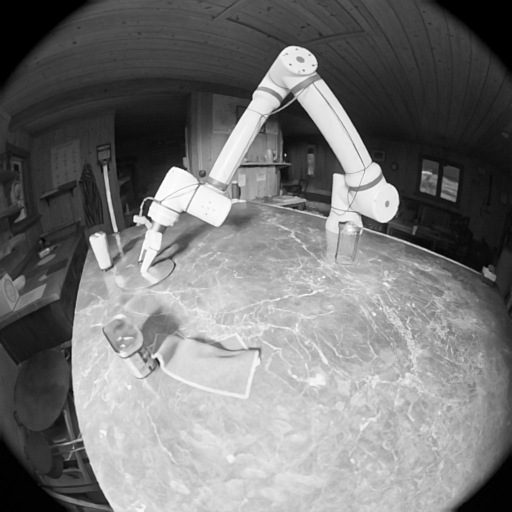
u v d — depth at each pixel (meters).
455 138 1.598
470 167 2.095
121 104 1.345
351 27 0.431
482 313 0.326
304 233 0.907
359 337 0.354
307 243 0.797
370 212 0.679
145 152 3.836
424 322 0.360
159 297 0.479
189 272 0.597
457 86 0.472
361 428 0.189
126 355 0.227
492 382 0.140
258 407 0.241
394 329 0.359
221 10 0.365
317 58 0.927
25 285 0.556
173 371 0.283
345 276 0.565
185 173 0.520
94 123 1.328
